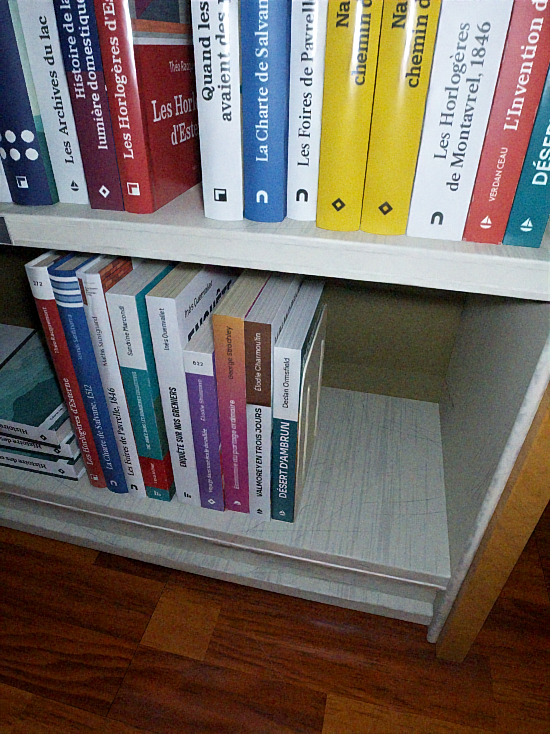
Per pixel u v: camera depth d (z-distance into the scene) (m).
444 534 0.431
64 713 0.391
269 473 0.402
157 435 0.409
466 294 0.505
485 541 0.341
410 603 0.446
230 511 0.450
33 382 0.494
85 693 0.405
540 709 0.397
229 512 0.449
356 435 0.540
